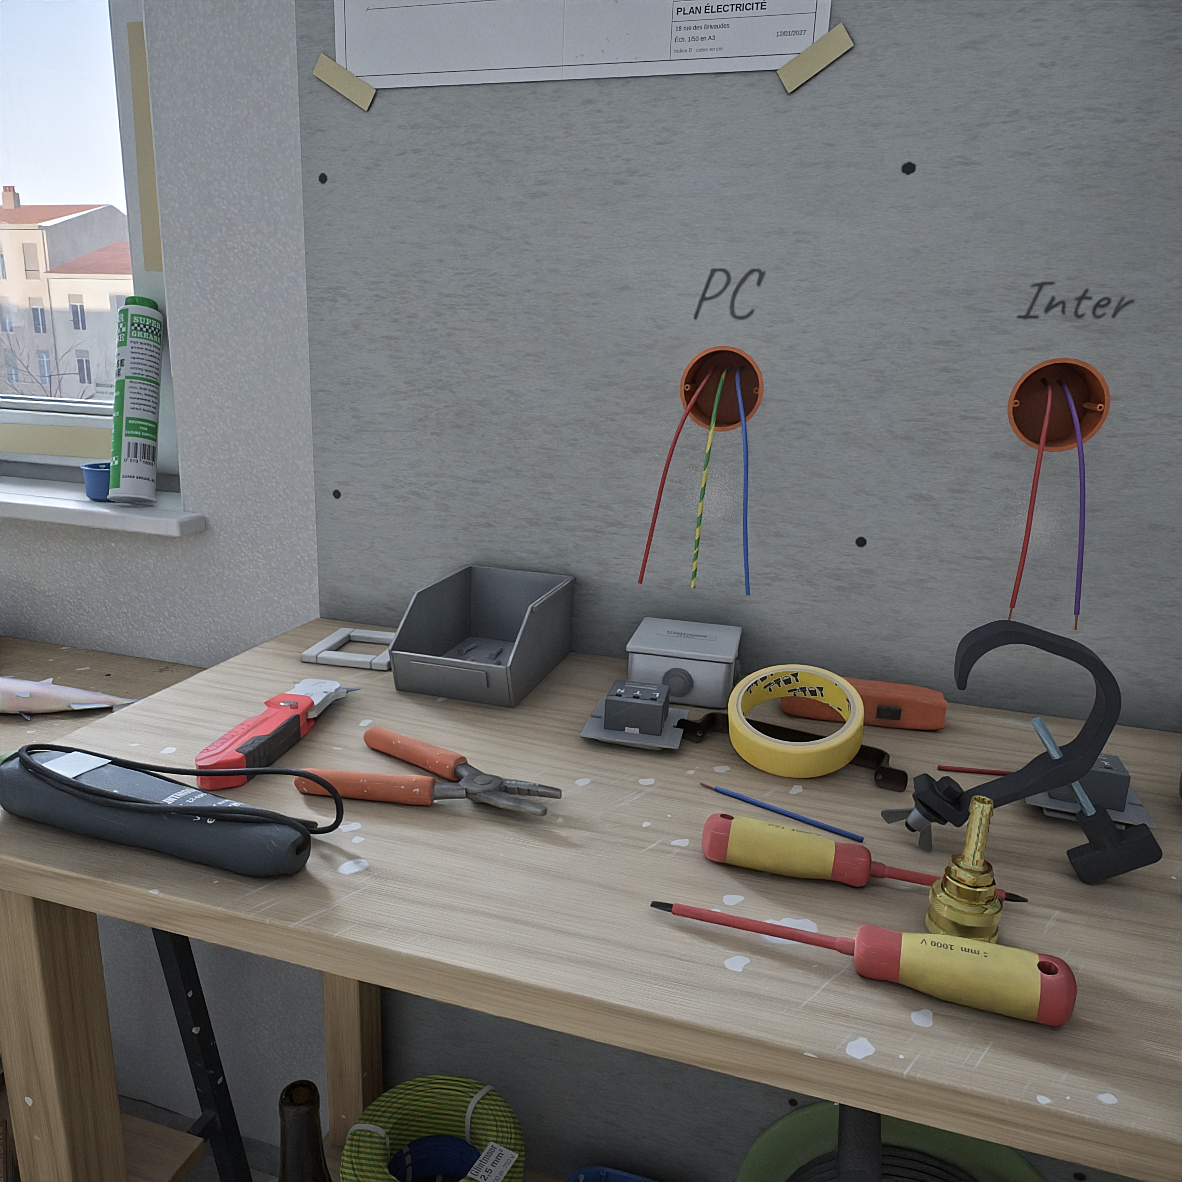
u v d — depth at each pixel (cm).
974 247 67.7
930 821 51.1
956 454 71.6
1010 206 66.4
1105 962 43.1
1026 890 48.8
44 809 49.7
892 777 59.4
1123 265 65.3
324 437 87.7
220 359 96.6
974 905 42.8
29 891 48.2
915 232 68.7
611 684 76.9
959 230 67.8
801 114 69.0
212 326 95.9
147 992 123.9
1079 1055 37.2
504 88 74.9
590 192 74.9
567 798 56.9
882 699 69.4
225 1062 122.7
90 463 115.2
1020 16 63.5
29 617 113.6
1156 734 70.8
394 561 88.8
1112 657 71.8
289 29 85.7
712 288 73.9
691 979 40.8
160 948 107.1
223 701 70.0
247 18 86.7
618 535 81.4
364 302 83.1
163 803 47.7
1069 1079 35.9
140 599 107.7
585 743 65.0
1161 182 63.4
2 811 52.7
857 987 40.7
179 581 105.3
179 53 89.5
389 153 79.1
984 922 42.6
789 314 72.7
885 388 71.9
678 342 75.8
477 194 77.7
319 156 81.0
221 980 119.2
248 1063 121.5
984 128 65.7
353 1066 97.4
